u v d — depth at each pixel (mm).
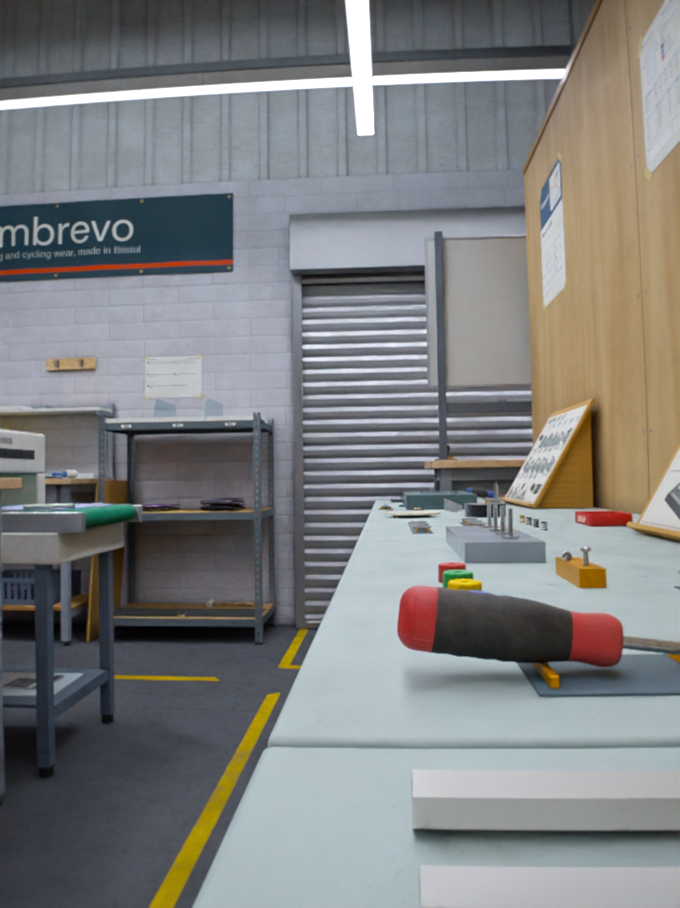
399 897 147
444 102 4211
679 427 1280
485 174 4115
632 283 1510
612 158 1614
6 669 2430
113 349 4223
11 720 2463
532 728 246
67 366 4219
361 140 4235
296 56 4287
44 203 4295
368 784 203
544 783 171
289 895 148
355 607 483
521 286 2681
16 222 4283
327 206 4171
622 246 1567
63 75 4330
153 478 4173
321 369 4105
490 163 4175
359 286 4114
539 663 308
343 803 191
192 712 2560
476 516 1462
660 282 1353
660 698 274
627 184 1520
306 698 285
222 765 2078
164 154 4317
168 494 4163
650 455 1427
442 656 348
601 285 1730
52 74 4335
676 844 164
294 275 4077
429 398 4041
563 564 595
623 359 1581
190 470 4159
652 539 926
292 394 4137
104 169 4340
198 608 3917
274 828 178
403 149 4215
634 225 1486
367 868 158
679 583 557
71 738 2295
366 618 445
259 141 4270
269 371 4154
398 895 147
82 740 2278
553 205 2195
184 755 2155
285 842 170
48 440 4228
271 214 4193
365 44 2073
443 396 2653
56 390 4238
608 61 1613
